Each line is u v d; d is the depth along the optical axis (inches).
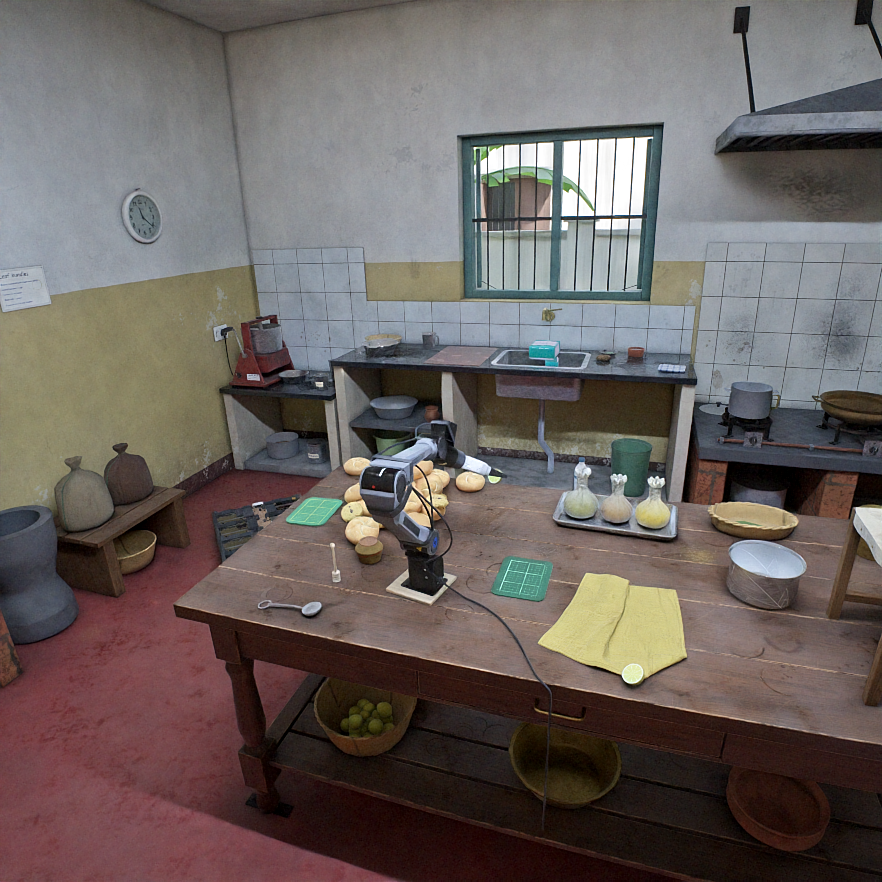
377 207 152.70
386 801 70.51
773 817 57.08
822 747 40.36
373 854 64.33
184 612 56.92
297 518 72.79
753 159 123.18
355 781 63.61
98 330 122.83
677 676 45.99
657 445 151.16
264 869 62.91
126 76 122.73
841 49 111.74
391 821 68.03
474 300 153.40
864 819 56.53
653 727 47.01
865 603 50.16
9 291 103.52
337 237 159.00
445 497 72.19
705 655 48.05
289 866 63.20
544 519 70.84
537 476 152.51
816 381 133.70
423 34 134.88
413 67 138.11
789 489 137.52
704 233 131.14
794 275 127.84
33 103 104.08
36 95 104.43
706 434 123.10
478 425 165.10
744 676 45.62
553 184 141.35
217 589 59.21
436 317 157.64
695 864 53.61
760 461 114.21
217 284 157.16
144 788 72.61
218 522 127.71
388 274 158.11
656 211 136.33
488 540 66.70
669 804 59.58
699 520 69.24
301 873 62.45
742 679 45.33
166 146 135.52
